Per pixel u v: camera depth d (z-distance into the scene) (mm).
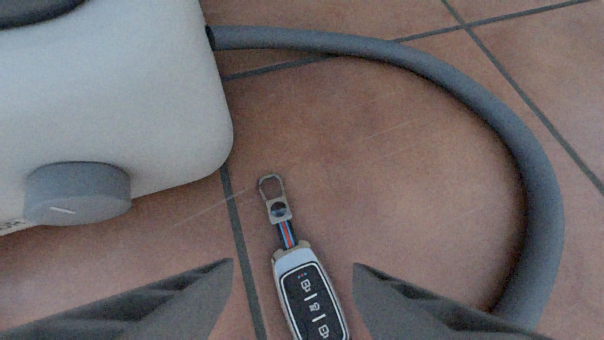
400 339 52
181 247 138
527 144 158
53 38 63
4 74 60
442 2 236
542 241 134
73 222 99
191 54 85
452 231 148
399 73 197
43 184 83
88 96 67
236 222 145
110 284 129
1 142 71
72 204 86
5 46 61
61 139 78
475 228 149
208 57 120
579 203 159
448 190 158
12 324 121
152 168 111
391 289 60
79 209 91
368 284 74
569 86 199
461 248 144
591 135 180
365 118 178
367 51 191
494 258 143
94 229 140
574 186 163
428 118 181
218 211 147
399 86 192
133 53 67
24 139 73
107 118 76
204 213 146
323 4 227
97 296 127
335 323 118
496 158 169
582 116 187
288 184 156
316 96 184
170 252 137
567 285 138
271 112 177
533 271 128
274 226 145
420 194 157
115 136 84
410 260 140
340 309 121
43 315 123
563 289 138
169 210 146
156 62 72
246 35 166
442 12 230
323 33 186
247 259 137
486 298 134
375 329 66
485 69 203
